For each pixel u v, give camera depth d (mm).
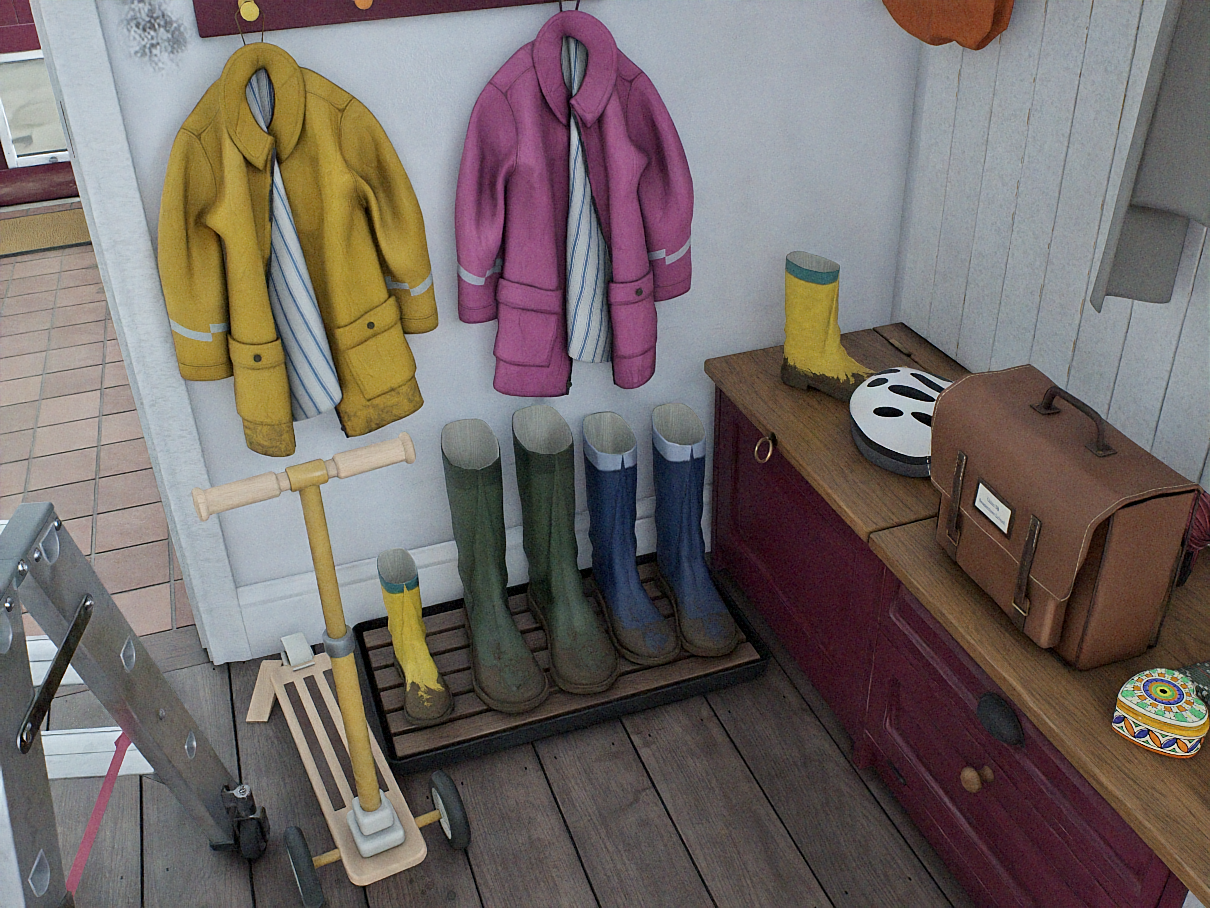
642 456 2183
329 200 1653
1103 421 1287
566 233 1870
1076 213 1645
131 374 1823
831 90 1935
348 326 1760
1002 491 1344
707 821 1743
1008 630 1403
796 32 1863
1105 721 1267
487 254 1783
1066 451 1296
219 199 1624
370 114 1662
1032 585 1329
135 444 2775
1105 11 1512
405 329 1828
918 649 1563
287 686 1924
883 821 1731
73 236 4020
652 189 1862
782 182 1992
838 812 1749
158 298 1715
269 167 1643
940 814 1592
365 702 1988
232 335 1717
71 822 1774
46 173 4340
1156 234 1409
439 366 1949
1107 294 1463
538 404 2051
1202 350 1472
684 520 2018
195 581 1981
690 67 1833
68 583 1175
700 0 1784
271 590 2044
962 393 1436
